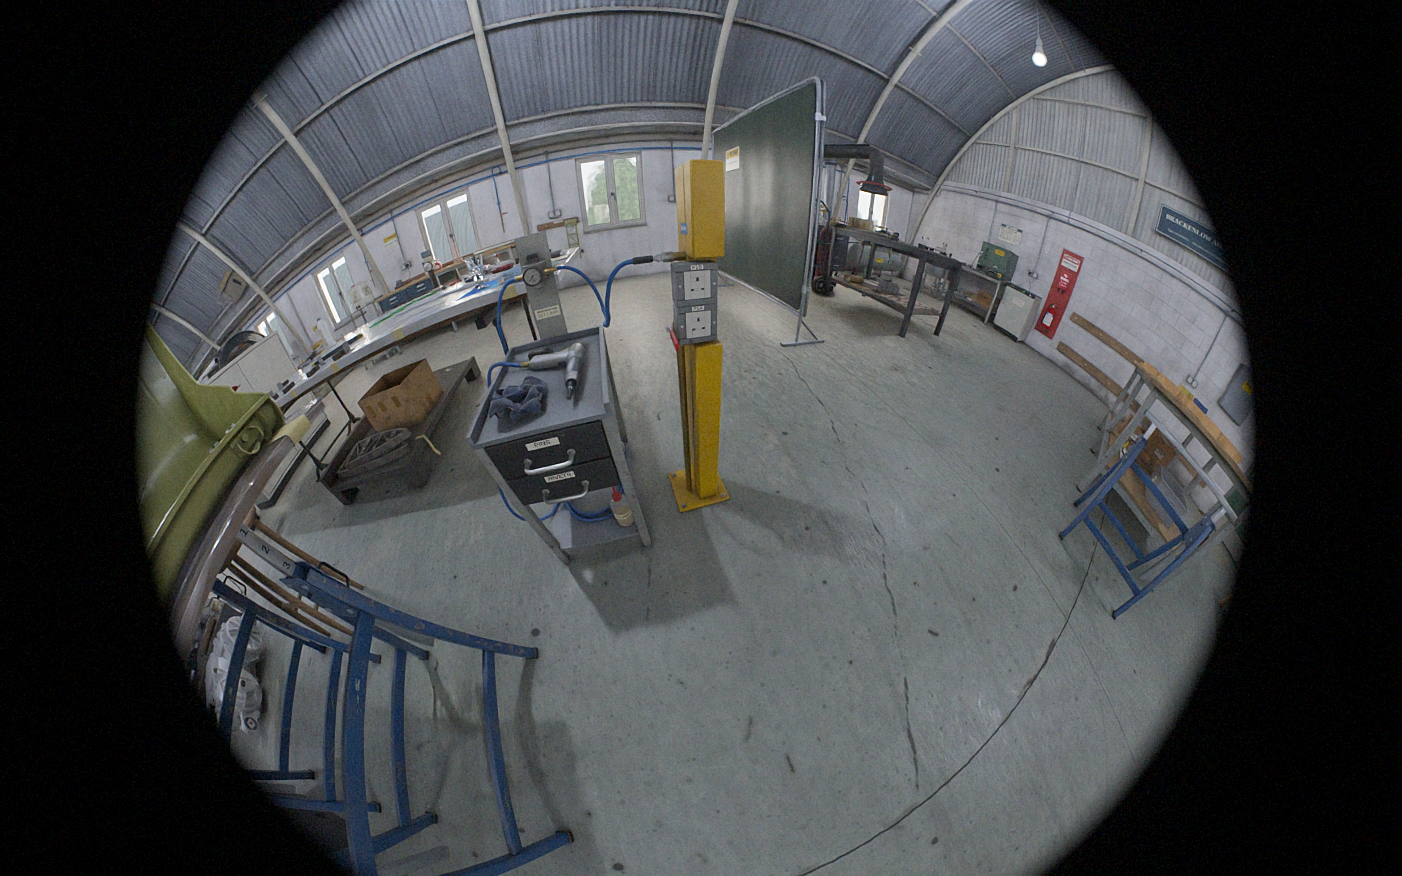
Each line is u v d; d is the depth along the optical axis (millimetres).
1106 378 1479
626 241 3577
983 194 2414
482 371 1941
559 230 3166
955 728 359
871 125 2320
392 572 732
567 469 596
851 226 2366
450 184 2115
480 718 448
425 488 1073
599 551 900
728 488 1088
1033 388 1700
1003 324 2814
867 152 1715
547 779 361
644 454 1230
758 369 1732
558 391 604
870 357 1890
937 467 1097
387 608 312
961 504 933
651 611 755
